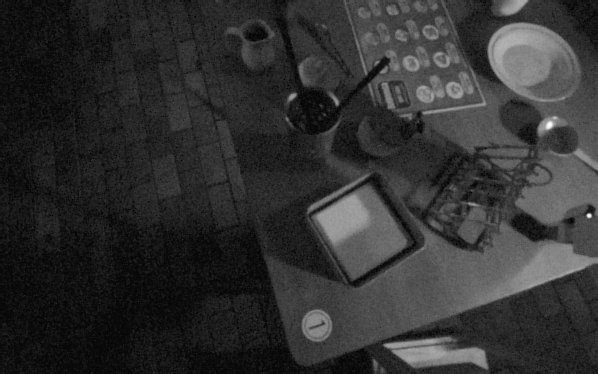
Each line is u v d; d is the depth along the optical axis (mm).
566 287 1170
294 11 536
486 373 854
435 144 511
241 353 1084
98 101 1378
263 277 1163
